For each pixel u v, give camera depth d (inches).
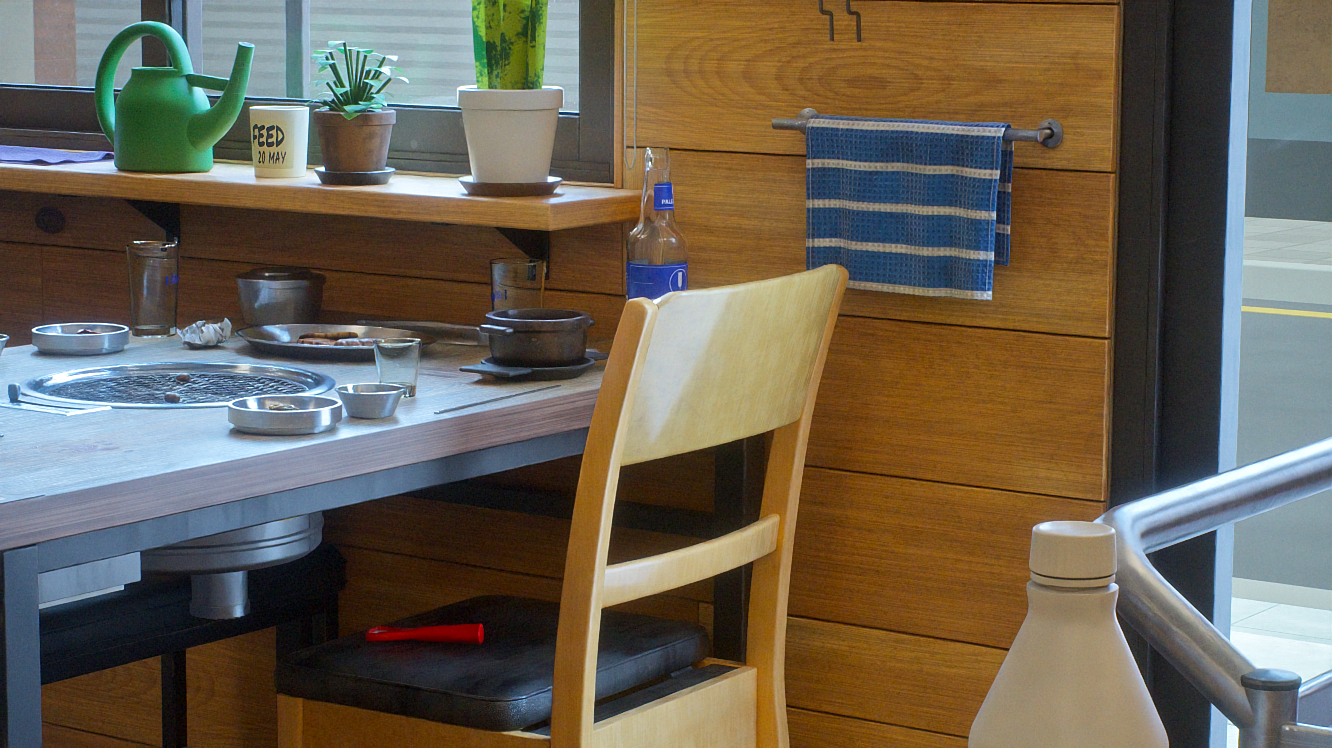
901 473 136.70
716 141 140.46
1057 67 129.94
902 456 136.57
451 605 141.51
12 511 101.60
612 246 144.56
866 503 137.94
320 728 130.52
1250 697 51.23
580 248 145.67
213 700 163.17
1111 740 44.49
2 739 102.53
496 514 150.47
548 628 137.05
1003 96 131.59
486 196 138.88
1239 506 57.15
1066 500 132.03
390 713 128.42
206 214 159.53
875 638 138.46
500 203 137.14
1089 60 129.03
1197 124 127.99
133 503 106.23
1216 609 130.23
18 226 167.80
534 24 138.94
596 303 145.49
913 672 137.49
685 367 122.26
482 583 151.49
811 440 139.28
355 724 129.46
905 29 134.03
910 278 132.42
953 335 134.36
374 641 133.55
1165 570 131.15
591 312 145.72
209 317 160.24
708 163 140.88
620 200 139.82
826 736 140.59
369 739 129.15
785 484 134.77
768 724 136.68
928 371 135.30
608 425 120.60
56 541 103.96
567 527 148.00
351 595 156.62
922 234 131.52
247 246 158.10
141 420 118.98
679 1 140.79
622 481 145.76
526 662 130.10
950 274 131.45
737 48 139.23
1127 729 44.65
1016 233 131.99
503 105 137.75
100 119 154.78
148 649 141.24
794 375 130.56
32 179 154.33
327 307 155.39
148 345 140.88
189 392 128.47
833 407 138.40
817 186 134.52
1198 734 131.10
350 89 145.18
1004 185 130.44
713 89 140.24
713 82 140.20
